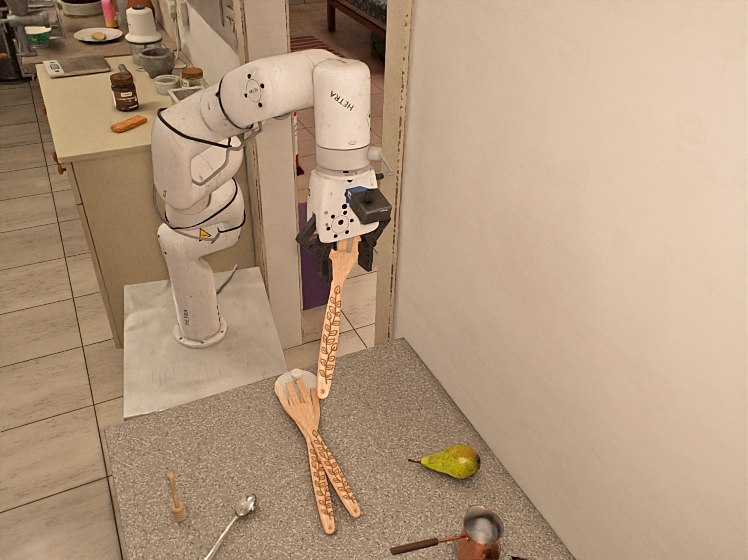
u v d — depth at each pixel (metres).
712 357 0.674
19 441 2.257
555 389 0.936
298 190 3.745
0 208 3.476
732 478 0.690
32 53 2.706
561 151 0.805
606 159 0.741
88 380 2.495
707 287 0.659
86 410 2.375
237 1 1.875
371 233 0.977
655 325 0.734
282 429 1.171
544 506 1.040
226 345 1.556
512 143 0.890
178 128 1.017
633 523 0.852
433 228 1.153
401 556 0.983
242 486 1.073
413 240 1.238
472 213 1.024
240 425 1.176
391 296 1.375
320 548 0.990
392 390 1.257
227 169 1.170
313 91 0.858
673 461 0.760
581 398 0.887
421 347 1.322
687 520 0.764
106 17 3.021
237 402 1.220
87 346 2.645
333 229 0.926
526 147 0.864
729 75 0.585
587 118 0.752
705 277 0.658
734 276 0.628
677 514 0.776
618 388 0.814
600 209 0.768
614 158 0.729
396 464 1.117
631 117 0.694
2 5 4.645
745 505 0.683
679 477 0.758
